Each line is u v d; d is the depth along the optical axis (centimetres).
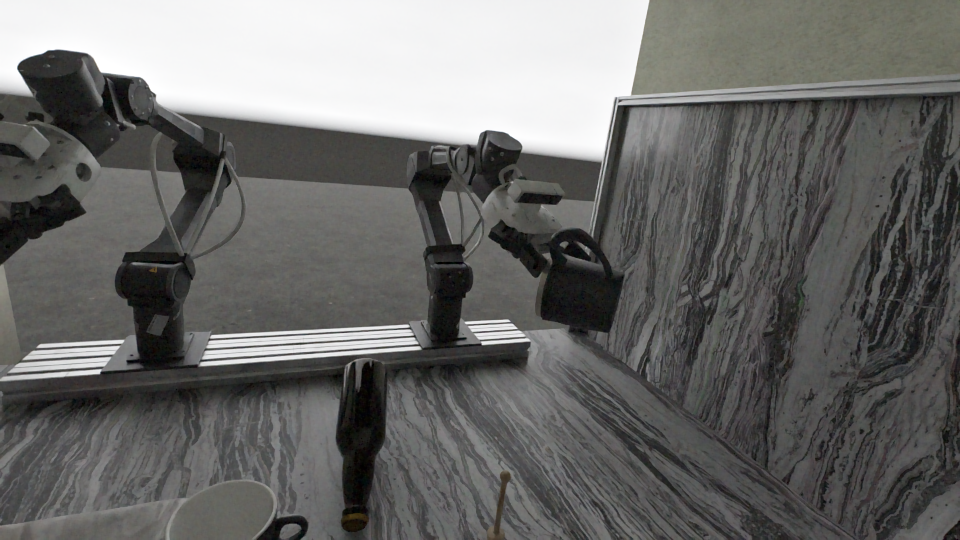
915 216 53.3
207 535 46.1
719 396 78.1
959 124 49.7
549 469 64.5
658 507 59.9
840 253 60.6
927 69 111.6
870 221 57.4
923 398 52.6
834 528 59.9
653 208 92.4
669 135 88.4
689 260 84.0
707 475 67.3
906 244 54.1
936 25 110.1
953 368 50.2
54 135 49.7
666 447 72.7
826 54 133.0
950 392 50.4
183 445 60.7
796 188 66.0
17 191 44.2
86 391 67.4
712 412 79.4
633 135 97.9
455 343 90.0
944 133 50.9
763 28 151.0
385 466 61.3
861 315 58.4
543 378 89.8
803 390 65.1
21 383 64.0
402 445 65.8
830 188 61.7
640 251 96.0
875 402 57.0
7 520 47.4
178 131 72.3
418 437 67.9
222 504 47.4
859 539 58.6
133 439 60.7
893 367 55.3
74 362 69.5
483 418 74.5
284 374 78.2
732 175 75.6
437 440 67.8
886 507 55.9
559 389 86.4
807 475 64.6
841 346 60.5
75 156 49.1
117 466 56.0
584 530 54.8
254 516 47.8
